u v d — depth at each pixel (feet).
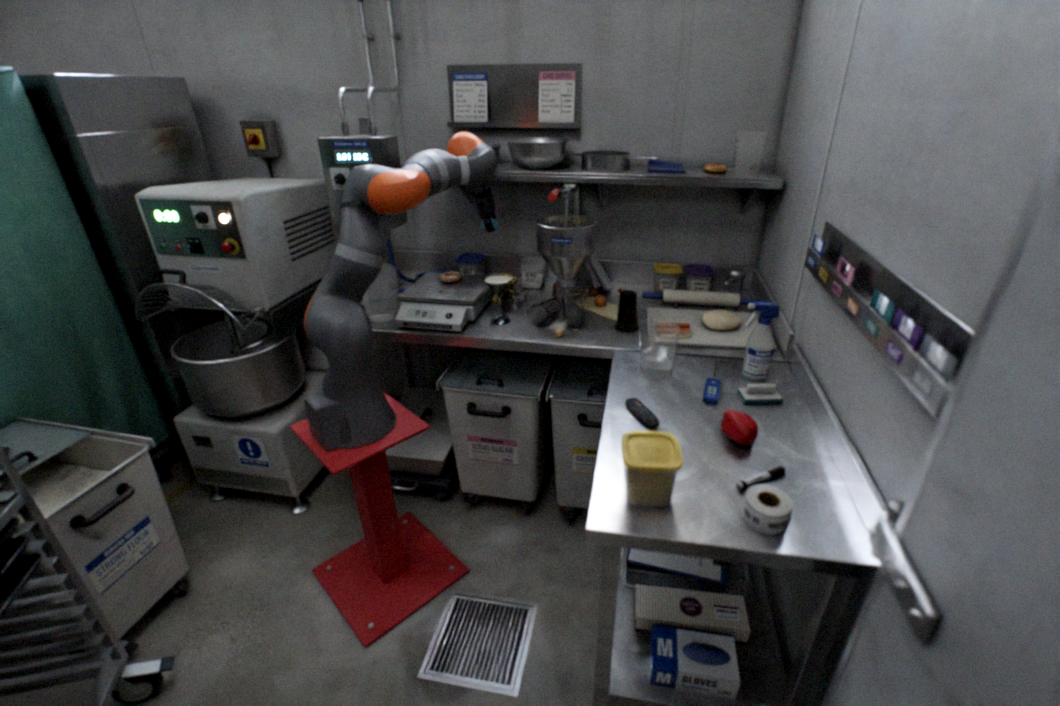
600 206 7.430
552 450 8.728
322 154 6.499
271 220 6.429
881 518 2.590
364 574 6.422
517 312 6.767
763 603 5.066
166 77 7.025
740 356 5.634
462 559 6.685
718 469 3.860
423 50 6.927
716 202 7.116
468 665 5.445
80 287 6.422
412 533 7.030
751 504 3.298
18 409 5.831
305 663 5.445
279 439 6.771
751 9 6.076
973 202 2.592
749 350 4.952
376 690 5.197
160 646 5.611
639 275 7.720
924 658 2.207
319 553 6.764
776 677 4.417
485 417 6.617
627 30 6.401
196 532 7.082
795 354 5.084
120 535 5.229
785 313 5.786
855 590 3.543
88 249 6.474
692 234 7.368
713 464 3.912
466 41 6.785
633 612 4.993
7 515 3.810
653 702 4.250
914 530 2.364
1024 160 2.259
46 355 6.065
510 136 7.223
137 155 6.708
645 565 5.391
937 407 2.583
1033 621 1.646
